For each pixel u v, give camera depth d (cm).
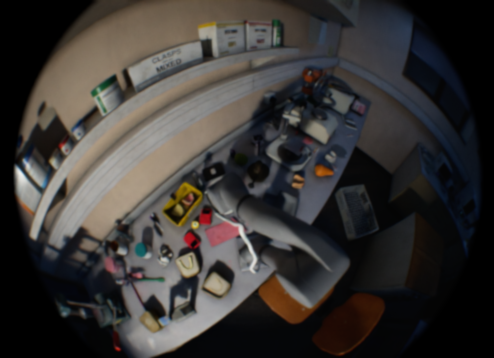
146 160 55.7
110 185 40.4
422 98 70.3
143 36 23.5
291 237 15.2
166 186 71.4
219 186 29.1
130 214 59.4
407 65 70.8
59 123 15.4
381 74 102.3
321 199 69.1
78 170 29.1
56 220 19.7
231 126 86.7
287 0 36.6
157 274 49.1
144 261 51.6
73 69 10.8
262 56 40.9
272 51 42.0
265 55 41.4
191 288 47.4
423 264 39.7
